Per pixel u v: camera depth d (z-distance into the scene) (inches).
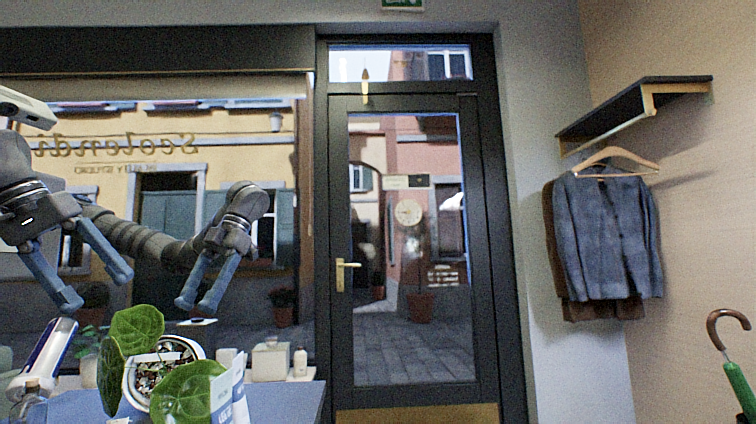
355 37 94.83
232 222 30.14
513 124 87.11
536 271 81.48
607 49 82.68
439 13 91.46
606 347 79.18
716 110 58.06
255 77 91.25
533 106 88.04
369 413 80.44
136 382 25.25
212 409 14.12
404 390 81.50
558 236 69.40
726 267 57.12
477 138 91.85
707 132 59.64
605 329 79.81
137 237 38.18
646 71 71.79
